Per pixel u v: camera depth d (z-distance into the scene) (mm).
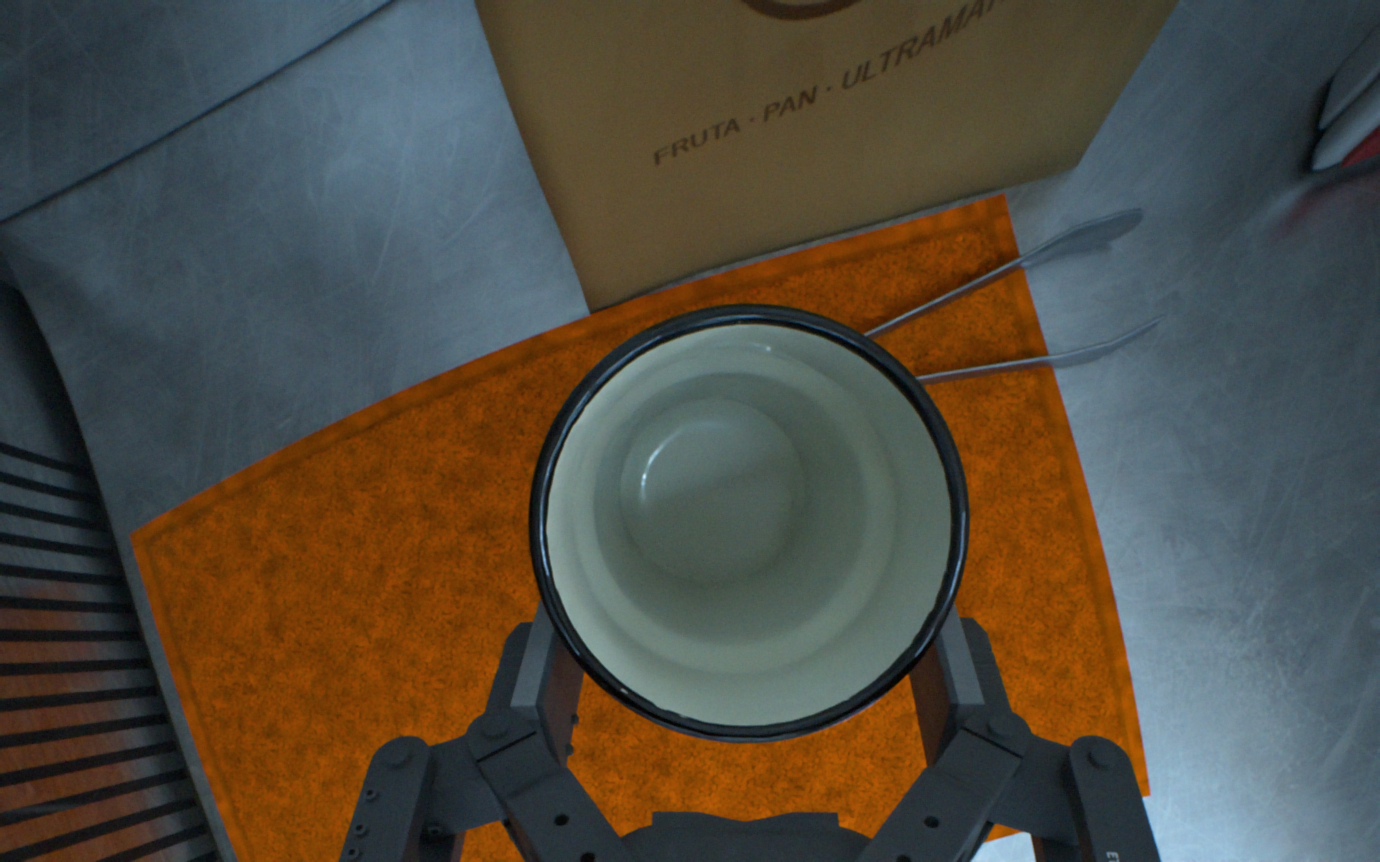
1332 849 308
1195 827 314
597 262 245
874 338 270
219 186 279
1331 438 263
